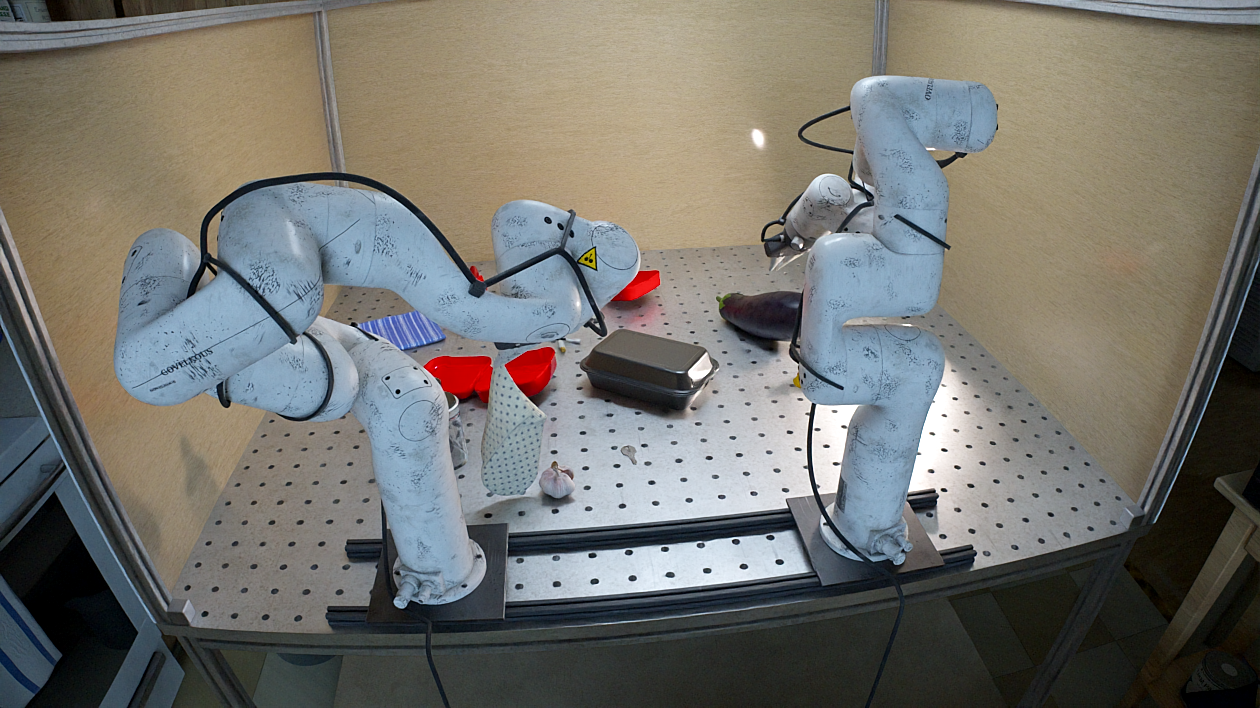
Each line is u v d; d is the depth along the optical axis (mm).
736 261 1916
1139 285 946
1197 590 1165
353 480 1103
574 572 928
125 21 742
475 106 1763
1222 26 711
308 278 483
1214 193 766
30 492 1102
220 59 1089
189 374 475
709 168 1910
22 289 577
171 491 899
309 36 1554
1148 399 938
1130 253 961
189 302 449
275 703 1584
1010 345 1348
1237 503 1034
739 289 1748
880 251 738
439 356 1476
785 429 1213
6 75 577
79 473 670
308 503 1058
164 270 494
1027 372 1291
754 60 1780
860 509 873
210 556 925
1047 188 1170
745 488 1076
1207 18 706
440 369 1415
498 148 1823
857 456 849
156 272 489
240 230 474
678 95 1807
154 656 1433
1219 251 769
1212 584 1125
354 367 693
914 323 1564
